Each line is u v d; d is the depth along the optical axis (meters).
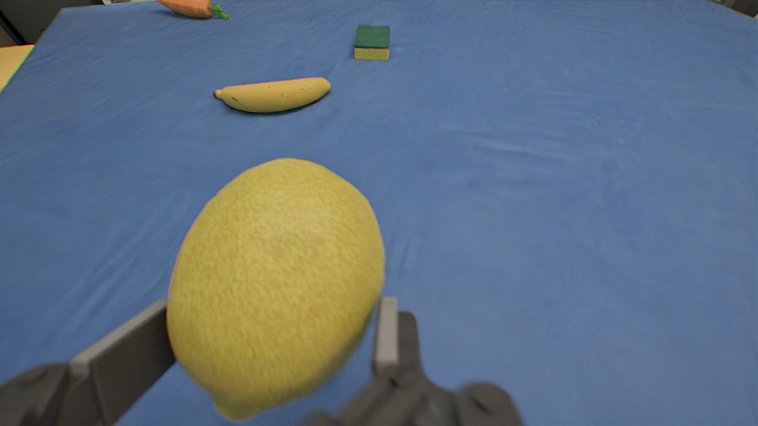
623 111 0.461
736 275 0.298
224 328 0.089
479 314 0.269
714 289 0.289
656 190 0.364
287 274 0.094
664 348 0.255
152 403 0.223
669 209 0.347
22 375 0.077
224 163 0.373
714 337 0.262
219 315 0.089
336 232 0.103
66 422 0.080
